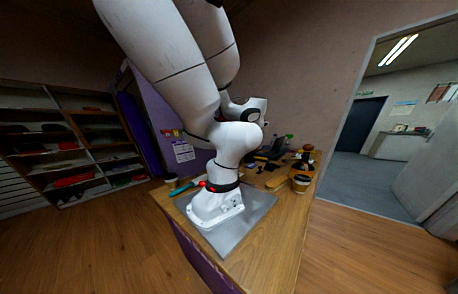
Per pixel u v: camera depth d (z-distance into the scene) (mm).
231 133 259
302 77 1121
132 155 1979
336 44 919
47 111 1330
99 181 1912
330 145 1188
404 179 1453
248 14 1196
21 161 1321
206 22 208
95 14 1279
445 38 1592
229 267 248
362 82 2946
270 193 507
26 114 1314
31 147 1260
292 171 591
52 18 1293
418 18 693
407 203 1275
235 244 282
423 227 1061
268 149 1193
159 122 1301
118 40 142
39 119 1381
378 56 1981
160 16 127
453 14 636
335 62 958
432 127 2581
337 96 1024
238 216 368
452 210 911
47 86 1230
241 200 403
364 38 832
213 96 211
